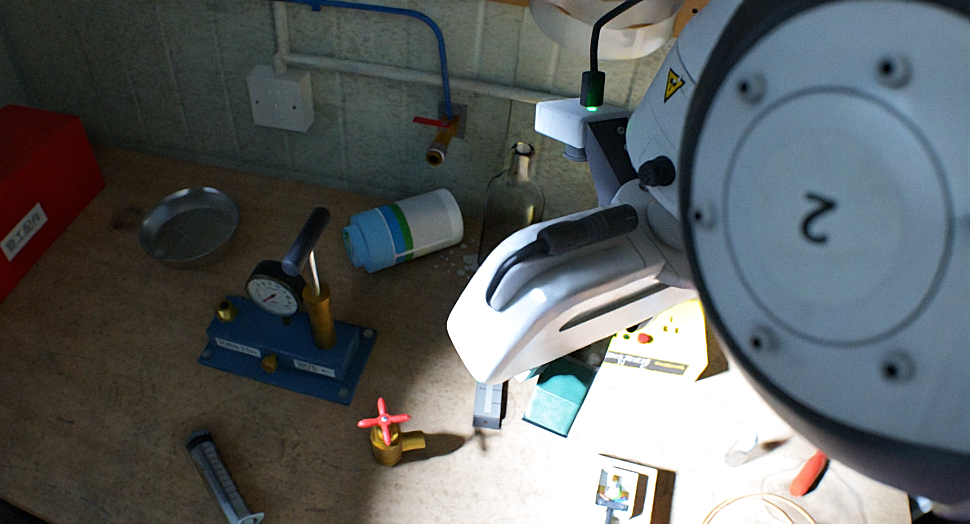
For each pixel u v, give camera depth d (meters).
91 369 0.660
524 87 0.751
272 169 0.946
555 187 0.858
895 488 0.086
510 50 0.717
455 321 0.264
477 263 0.838
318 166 0.922
